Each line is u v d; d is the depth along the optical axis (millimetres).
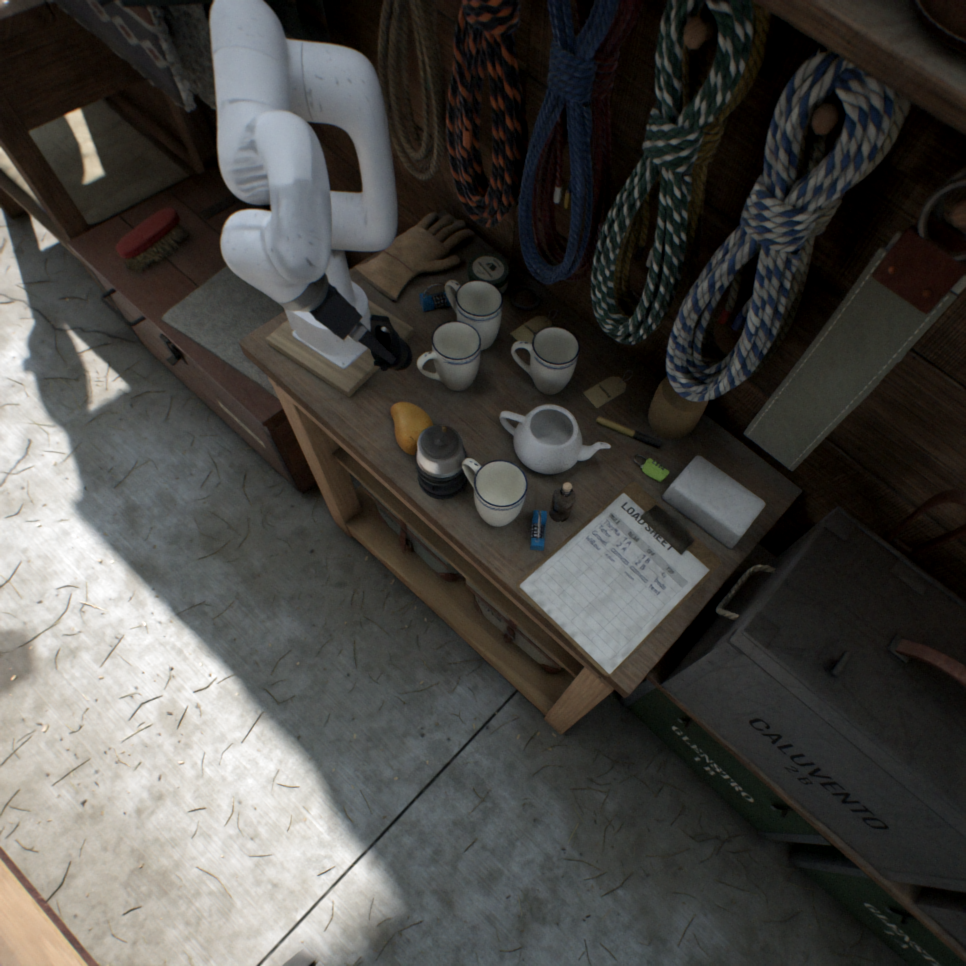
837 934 1663
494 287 1157
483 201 1018
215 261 1696
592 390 1227
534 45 951
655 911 1632
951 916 1086
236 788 1623
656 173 763
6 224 2184
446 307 1261
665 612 1070
